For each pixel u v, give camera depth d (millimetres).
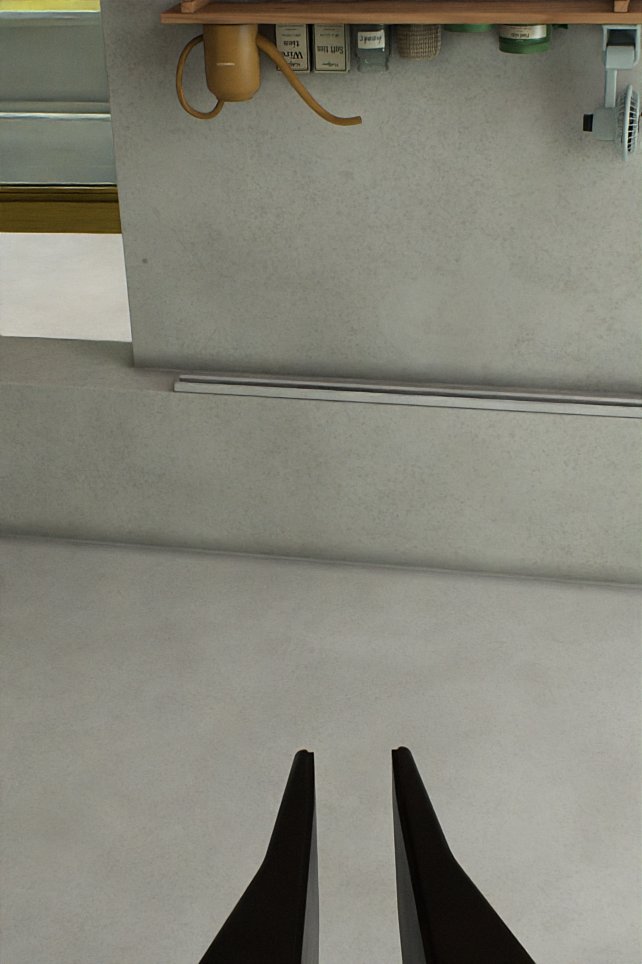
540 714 2568
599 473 2847
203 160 2867
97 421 3049
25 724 2600
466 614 2866
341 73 2701
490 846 2270
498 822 2319
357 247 2874
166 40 2780
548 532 2927
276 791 2408
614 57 2527
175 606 2934
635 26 2473
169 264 2980
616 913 2132
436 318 2901
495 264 2826
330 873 2230
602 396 2880
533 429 2838
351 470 2965
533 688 2638
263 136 2819
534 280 2823
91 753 2518
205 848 2291
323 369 3004
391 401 2884
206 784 2431
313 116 2780
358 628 2836
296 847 228
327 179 2828
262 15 2591
